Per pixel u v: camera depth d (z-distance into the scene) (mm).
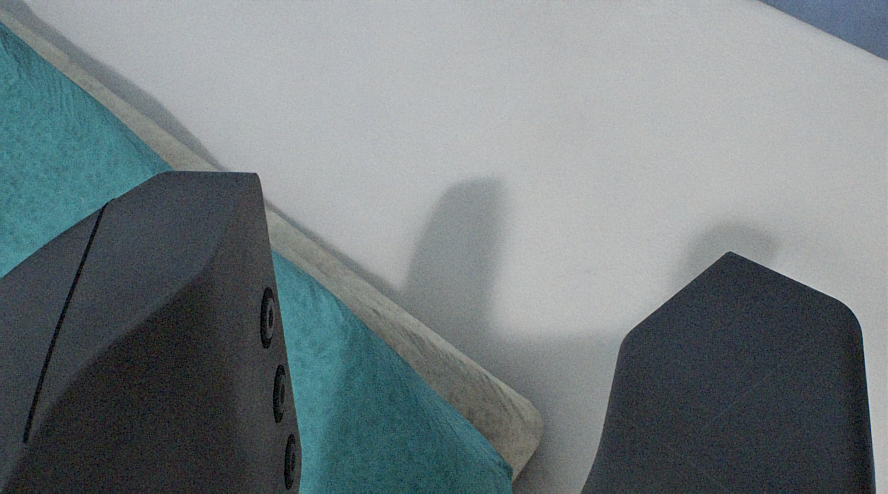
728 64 402
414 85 416
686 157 391
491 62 415
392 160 406
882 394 353
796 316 130
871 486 111
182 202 146
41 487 112
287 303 318
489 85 411
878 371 356
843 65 395
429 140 407
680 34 409
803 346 126
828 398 119
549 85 408
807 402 118
